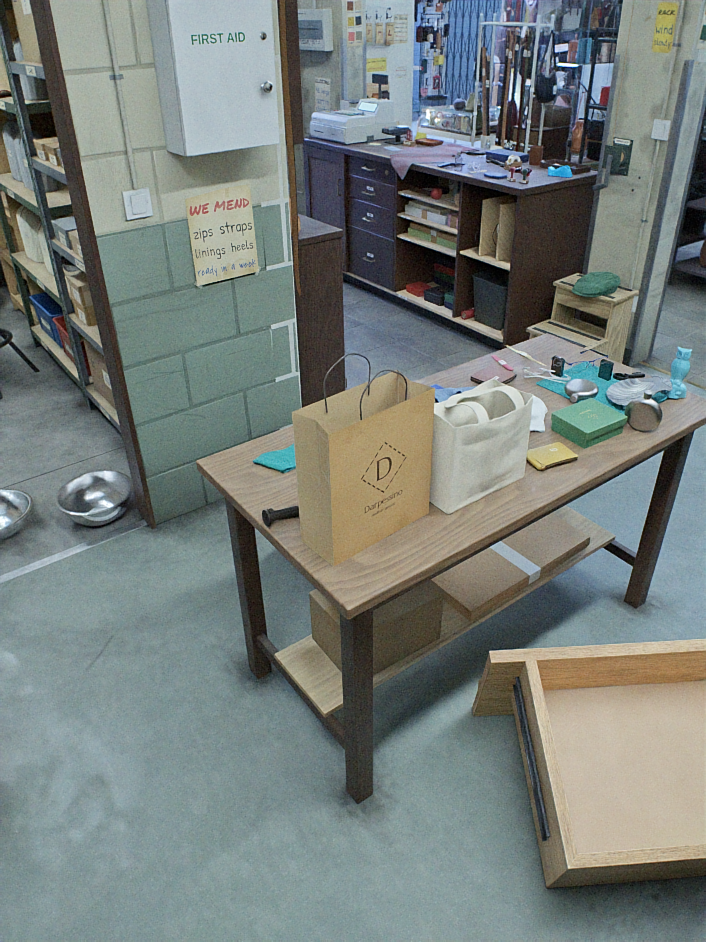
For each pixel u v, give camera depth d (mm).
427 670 2186
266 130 2190
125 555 2655
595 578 2513
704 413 1946
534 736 1710
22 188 3446
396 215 4364
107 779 1888
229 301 2554
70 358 3793
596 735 1842
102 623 2367
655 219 3484
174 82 1987
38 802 1832
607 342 3655
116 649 2271
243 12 1989
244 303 2593
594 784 1763
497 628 2325
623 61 3331
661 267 3671
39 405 3643
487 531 1536
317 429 1325
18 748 1968
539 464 1722
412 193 4243
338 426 1446
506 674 1831
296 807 1819
